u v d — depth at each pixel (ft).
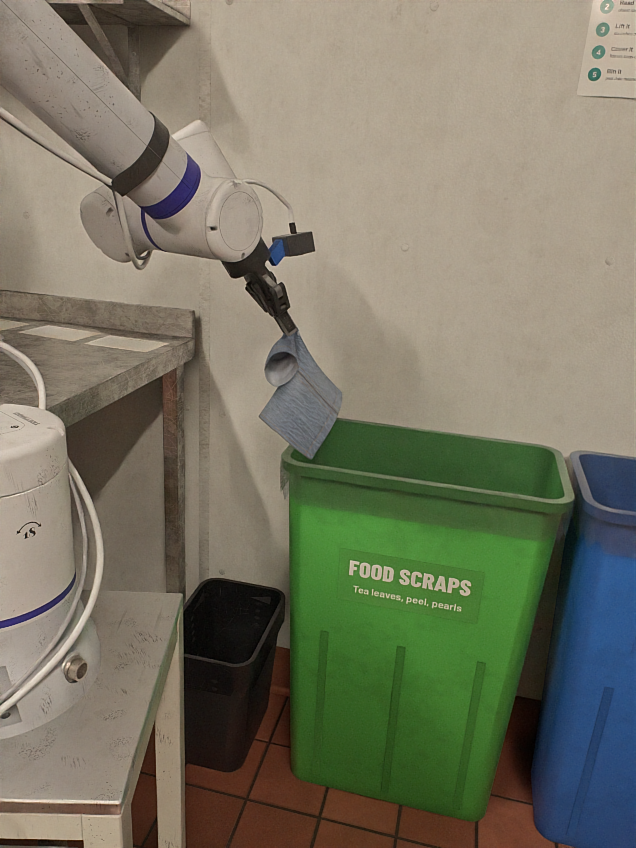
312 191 4.337
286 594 5.349
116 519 5.504
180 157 2.508
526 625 3.943
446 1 3.839
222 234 2.645
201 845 4.288
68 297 4.869
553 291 4.190
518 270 4.199
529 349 4.332
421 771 4.495
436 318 4.406
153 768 4.821
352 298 4.493
